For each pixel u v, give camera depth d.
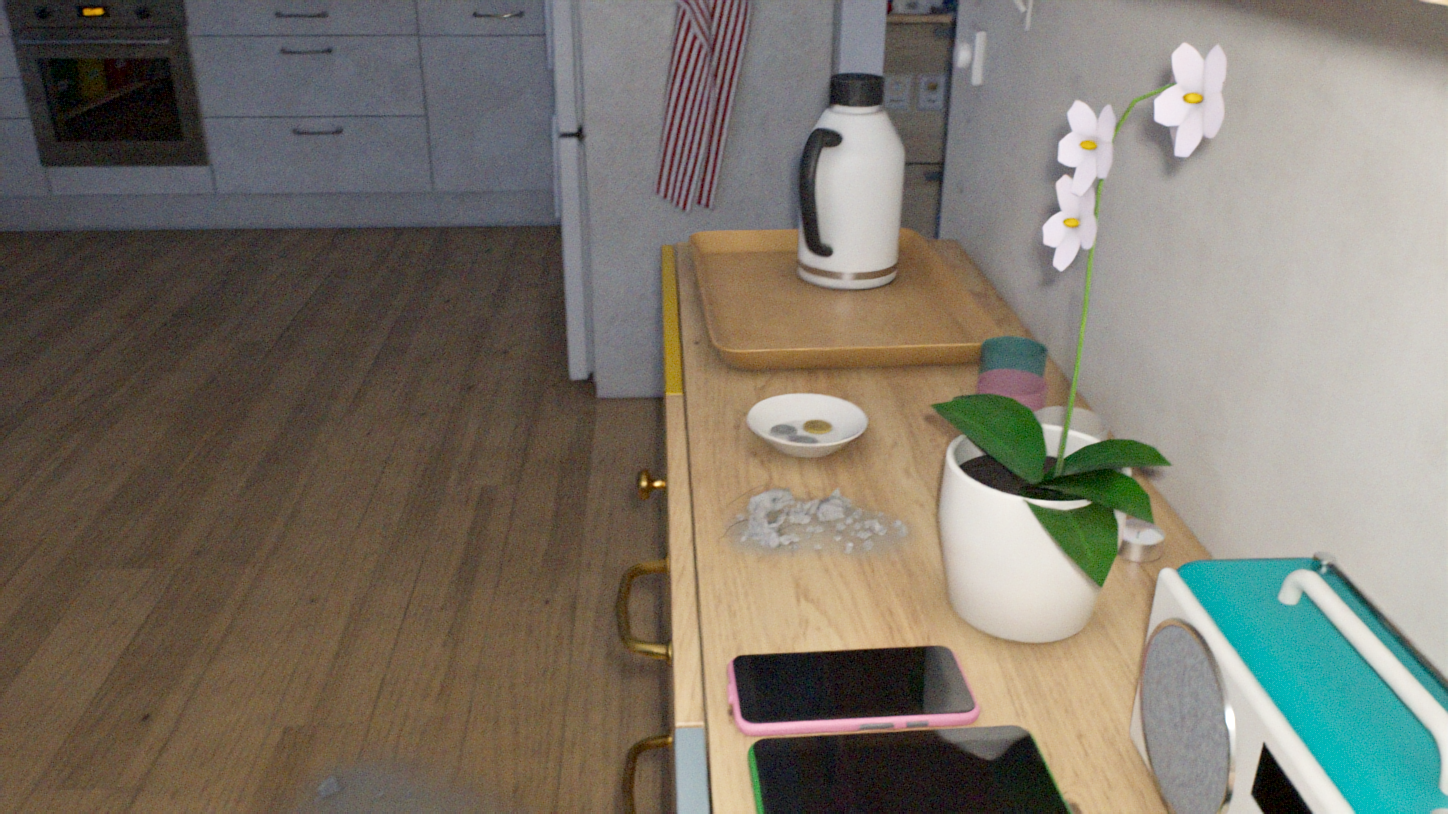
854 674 0.755
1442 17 0.633
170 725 1.928
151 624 2.182
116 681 2.031
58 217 4.470
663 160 2.810
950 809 0.646
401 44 4.209
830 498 0.960
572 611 2.224
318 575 2.333
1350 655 0.570
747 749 0.706
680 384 1.206
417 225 4.548
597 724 1.934
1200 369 0.923
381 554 2.404
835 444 1.024
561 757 1.866
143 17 4.089
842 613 0.834
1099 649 0.797
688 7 2.642
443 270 4.069
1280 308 0.803
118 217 4.481
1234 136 0.862
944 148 3.466
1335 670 0.559
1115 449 0.783
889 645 0.800
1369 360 0.703
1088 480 0.762
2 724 1.928
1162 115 0.630
